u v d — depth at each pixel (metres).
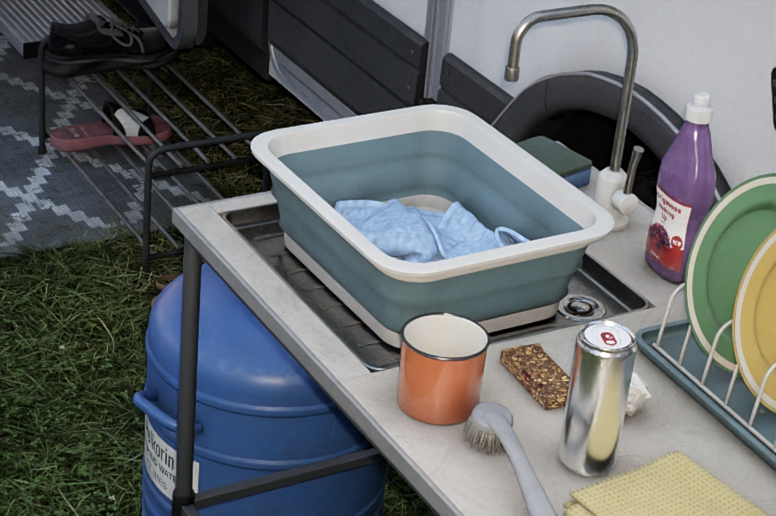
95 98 4.284
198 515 2.338
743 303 1.807
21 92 4.278
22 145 4.031
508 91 2.774
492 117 2.797
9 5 4.132
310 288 2.068
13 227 3.698
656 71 2.447
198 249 2.118
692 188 2.046
